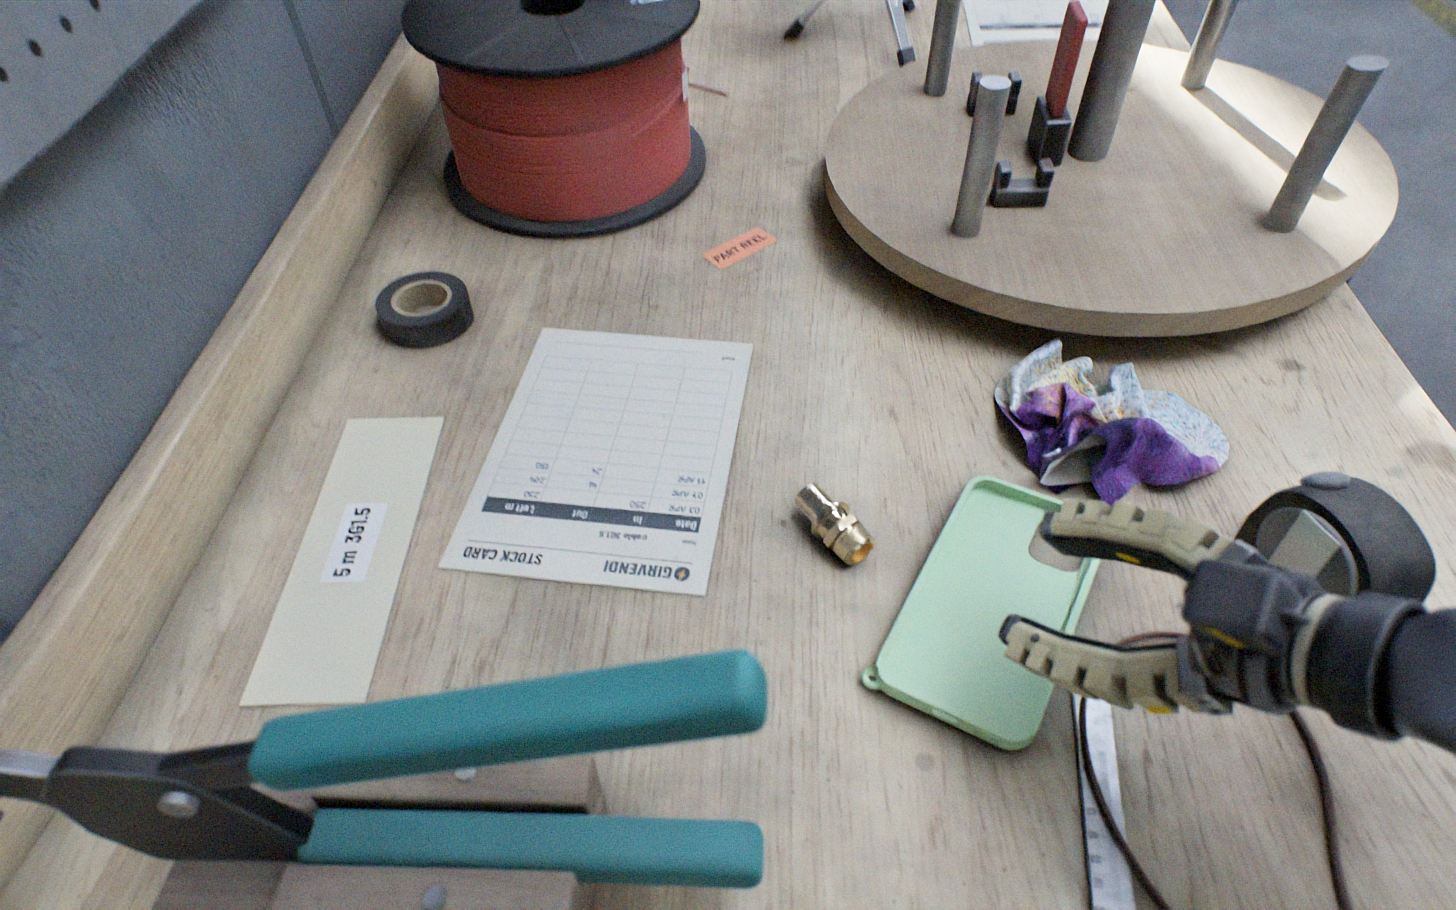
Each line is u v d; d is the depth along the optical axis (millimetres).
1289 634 311
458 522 539
